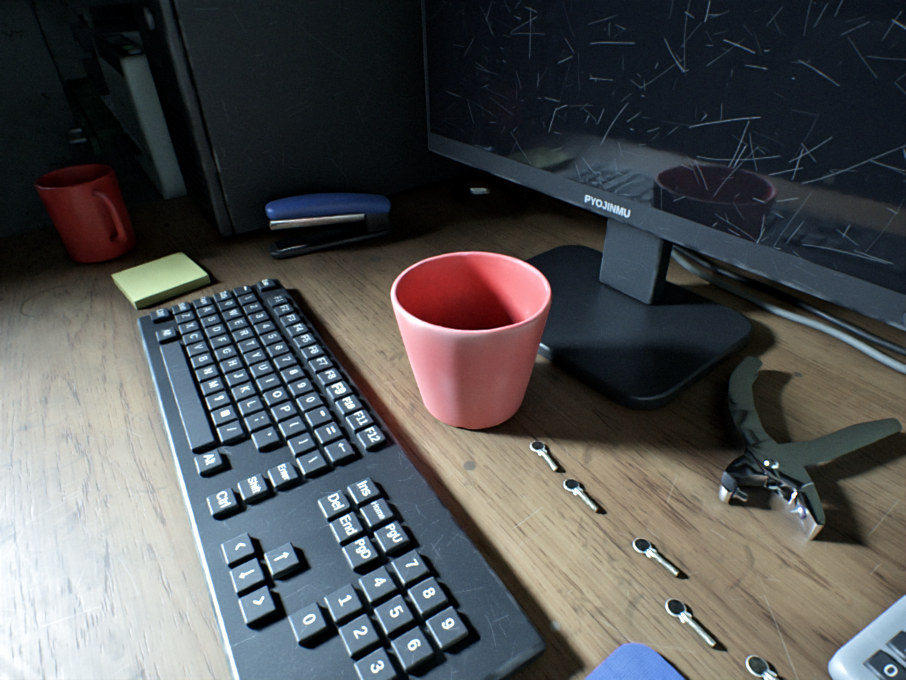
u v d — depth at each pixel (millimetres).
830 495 348
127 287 571
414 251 640
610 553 321
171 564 323
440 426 409
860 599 293
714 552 319
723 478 347
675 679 261
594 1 390
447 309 437
